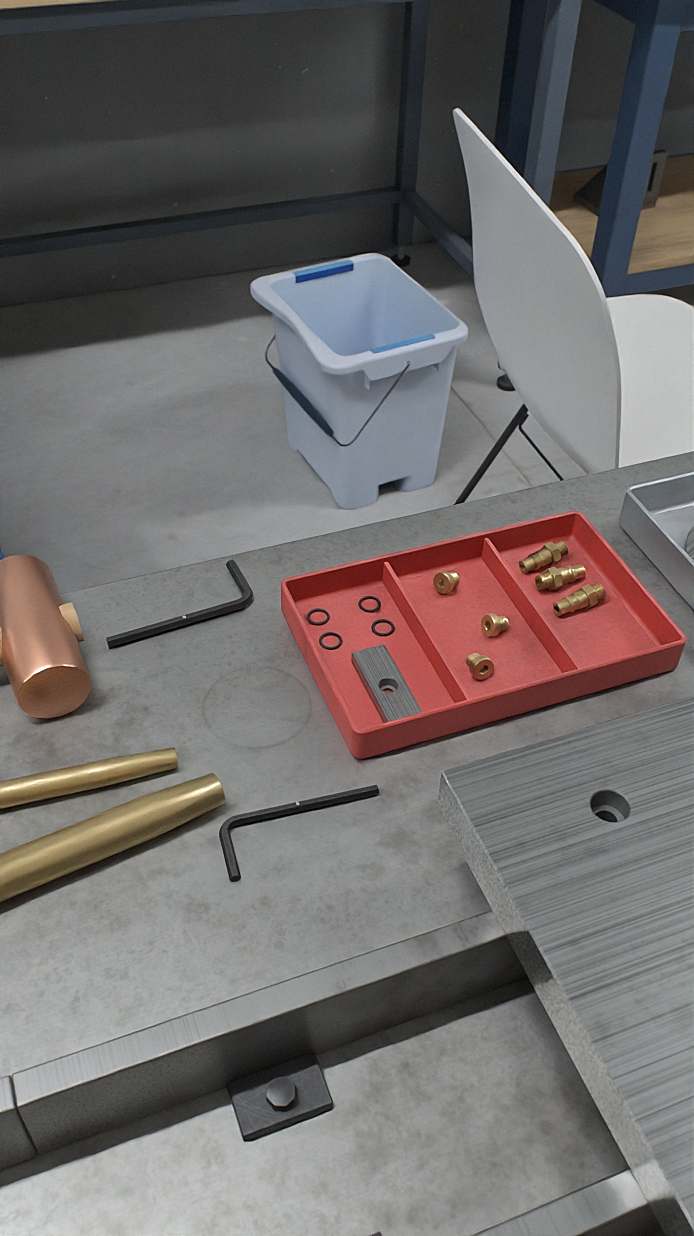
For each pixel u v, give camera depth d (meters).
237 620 0.676
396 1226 0.435
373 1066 0.480
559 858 0.469
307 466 2.122
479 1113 0.467
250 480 2.085
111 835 0.540
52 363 2.360
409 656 0.653
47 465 2.101
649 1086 0.400
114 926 0.525
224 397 2.285
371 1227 0.434
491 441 2.199
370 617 0.676
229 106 2.401
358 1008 0.466
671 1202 0.378
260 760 0.599
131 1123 0.460
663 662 0.645
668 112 2.812
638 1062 0.406
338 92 2.467
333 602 0.684
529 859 0.468
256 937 0.523
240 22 2.294
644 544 0.727
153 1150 0.453
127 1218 0.434
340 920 0.531
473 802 0.489
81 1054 0.430
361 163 2.600
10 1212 0.435
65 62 2.224
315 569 0.712
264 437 2.187
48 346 2.408
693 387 1.501
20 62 2.195
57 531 1.963
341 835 0.566
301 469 2.115
